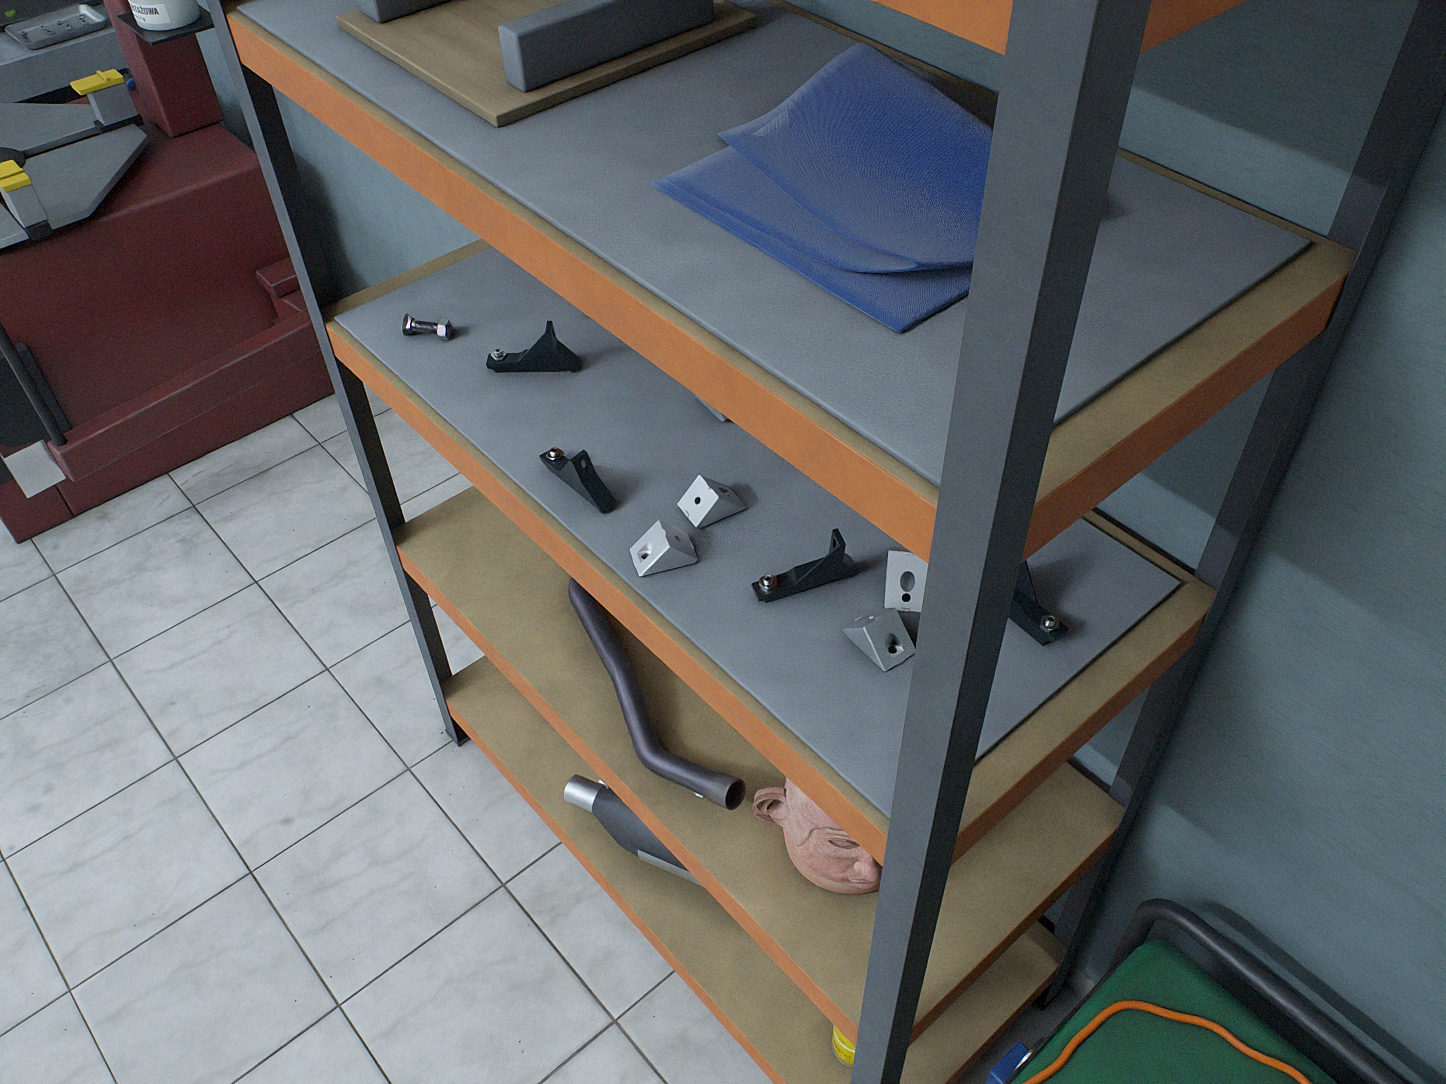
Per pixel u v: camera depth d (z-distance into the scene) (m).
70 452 2.213
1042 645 1.107
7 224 2.179
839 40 1.132
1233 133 0.937
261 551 2.485
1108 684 1.083
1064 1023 1.314
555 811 1.889
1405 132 0.820
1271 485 1.031
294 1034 1.790
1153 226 0.901
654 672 1.601
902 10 0.538
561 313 1.479
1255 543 1.123
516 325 1.463
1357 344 0.945
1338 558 1.060
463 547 1.766
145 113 2.558
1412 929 1.215
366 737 2.159
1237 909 1.416
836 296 0.841
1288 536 1.089
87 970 1.863
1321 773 1.204
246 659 2.287
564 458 1.269
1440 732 1.069
